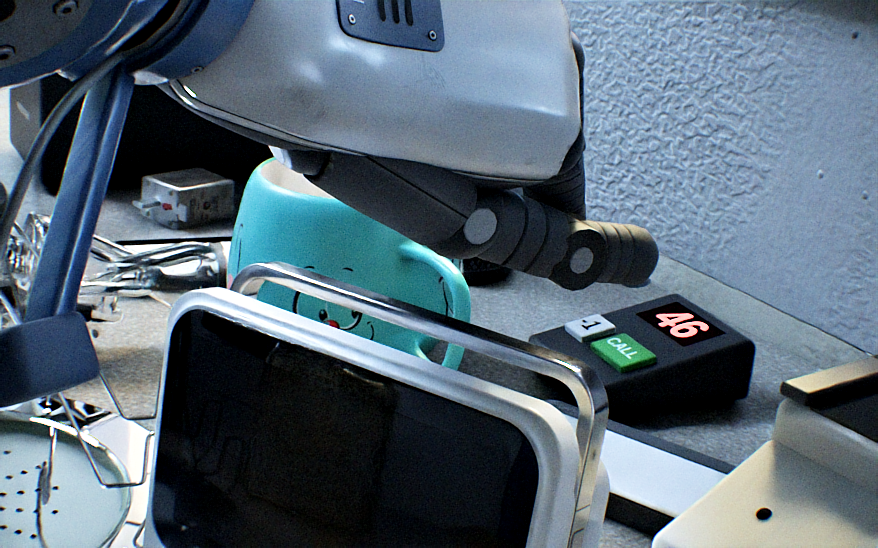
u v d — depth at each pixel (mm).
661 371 699
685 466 618
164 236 928
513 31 434
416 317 450
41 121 982
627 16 916
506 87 427
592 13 948
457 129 417
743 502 477
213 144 1047
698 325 739
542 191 477
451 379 415
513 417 399
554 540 402
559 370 421
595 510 435
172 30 355
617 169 943
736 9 826
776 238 818
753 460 493
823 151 777
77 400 649
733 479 488
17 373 316
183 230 944
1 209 948
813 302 796
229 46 375
